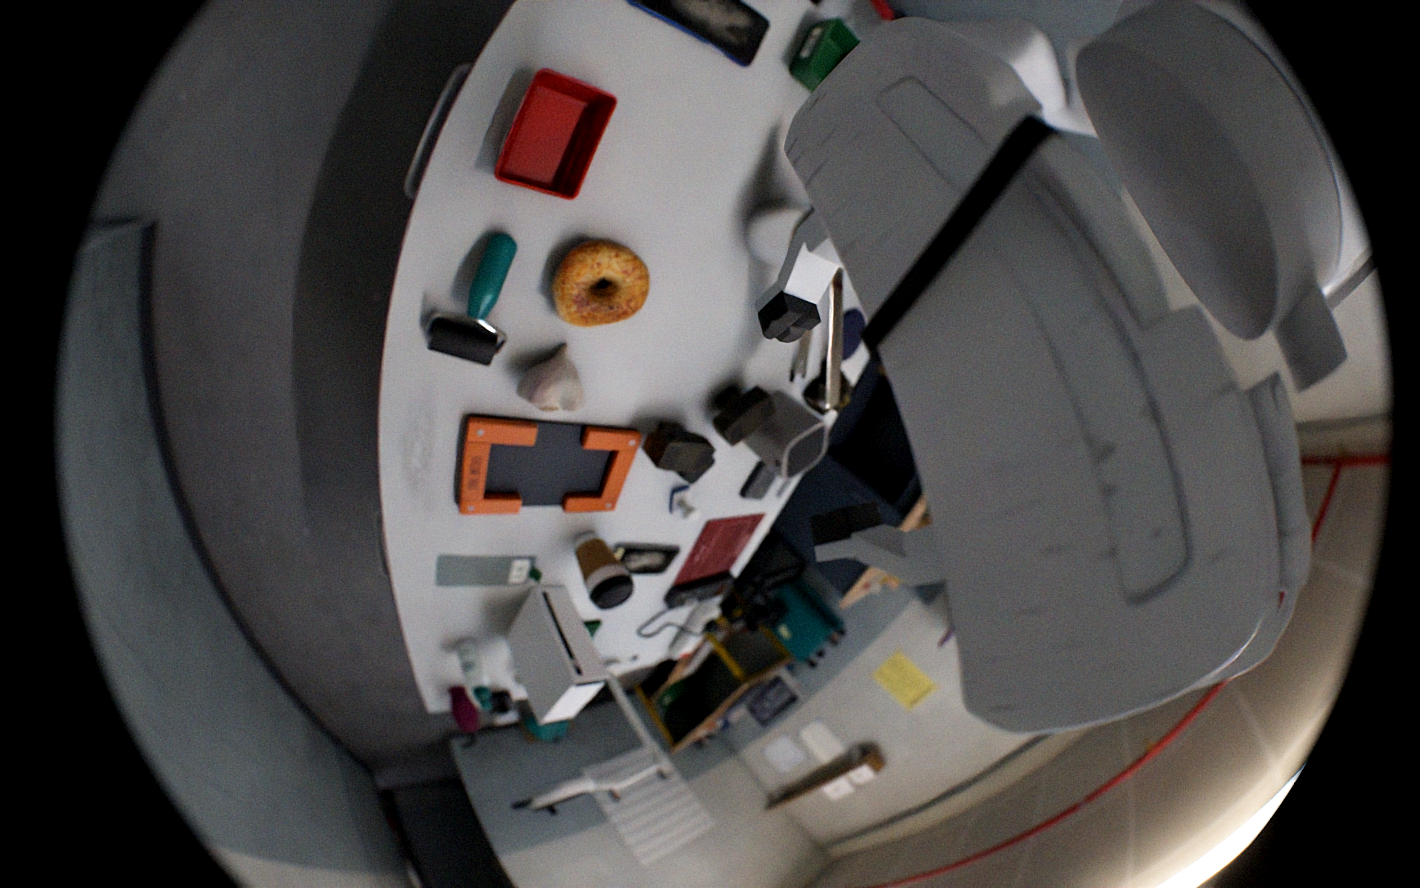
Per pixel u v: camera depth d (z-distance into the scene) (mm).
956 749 1637
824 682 2451
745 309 481
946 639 1671
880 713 2091
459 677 521
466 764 1762
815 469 2058
